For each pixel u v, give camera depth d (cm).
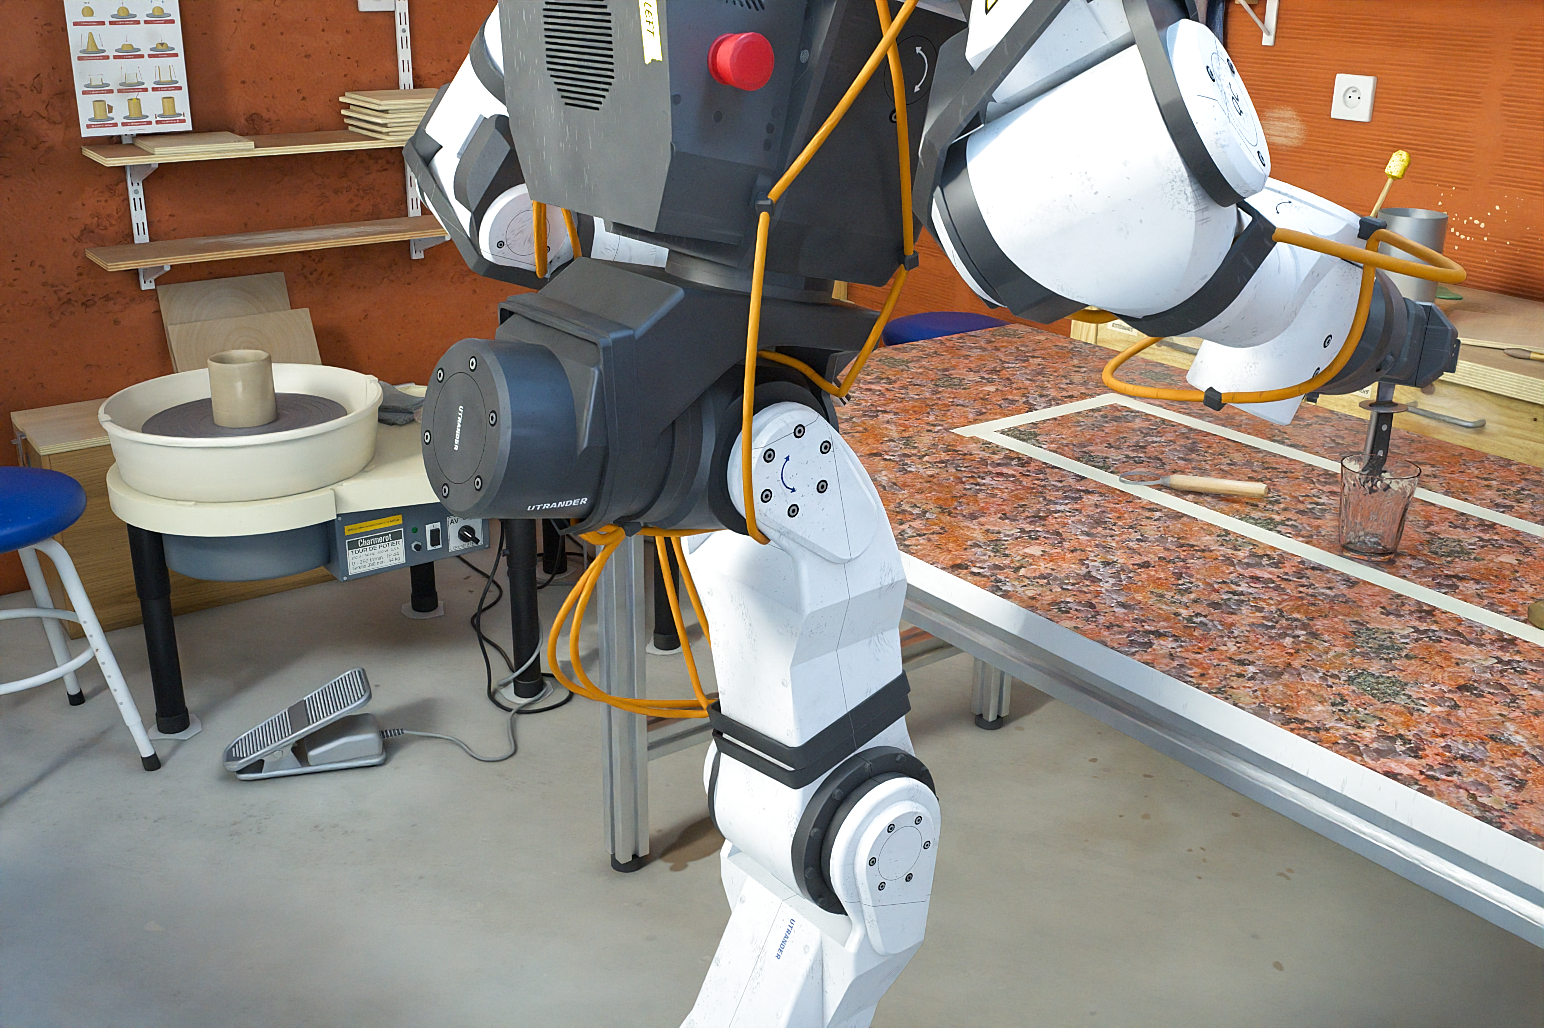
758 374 102.7
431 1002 192.9
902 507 162.9
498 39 113.3
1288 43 280.9
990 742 259.6
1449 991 197.8
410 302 345.6
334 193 327.6
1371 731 117.1
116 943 202.7
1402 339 92.5
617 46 87.6
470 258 117.4
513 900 214.1
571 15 90.6
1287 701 121.7
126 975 196.4
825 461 102.0
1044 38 63.2
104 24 282.0
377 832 229.8
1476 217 258.1
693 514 100.9
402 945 203.8
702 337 95.2
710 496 100.5
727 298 95.6
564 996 194.6
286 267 326.4
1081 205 61.9
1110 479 172.7
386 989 195.1
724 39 85.1
